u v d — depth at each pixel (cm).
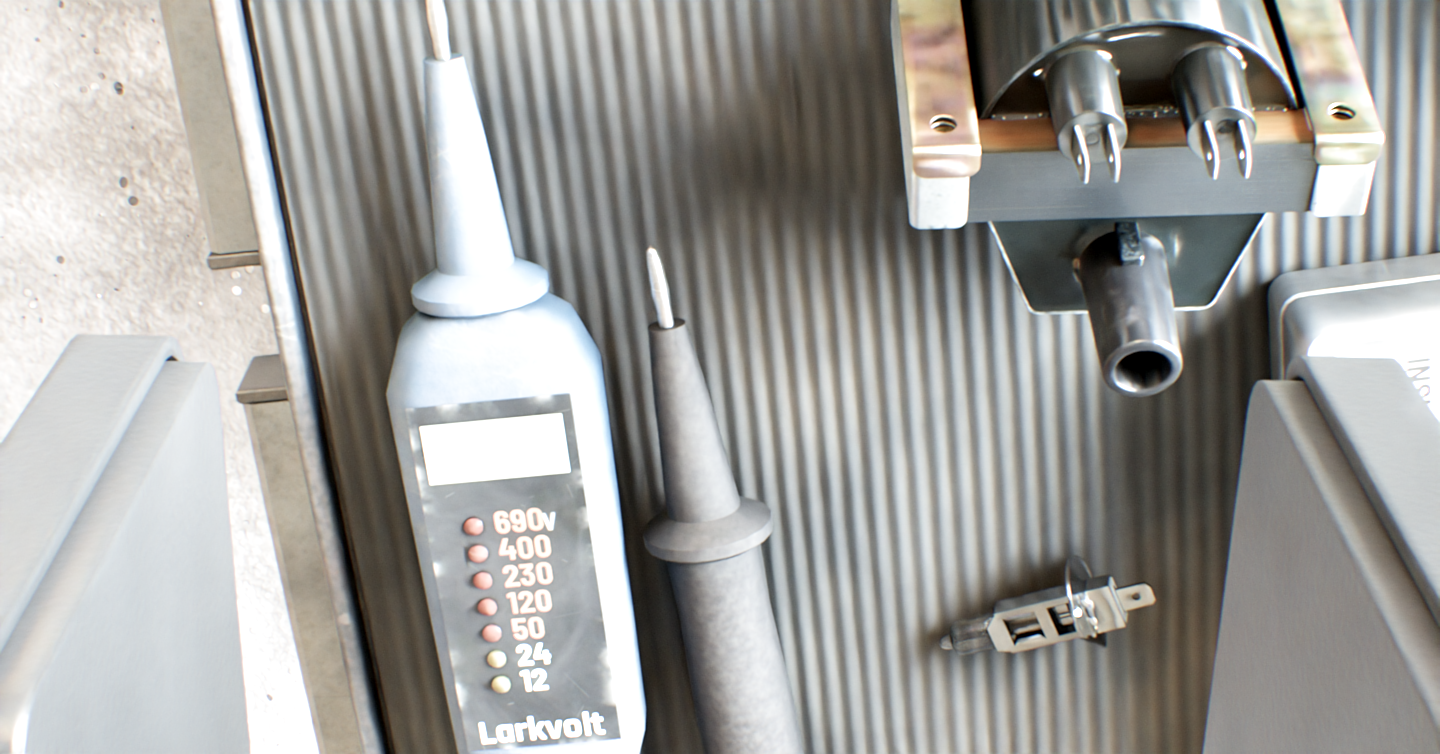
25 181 139.2
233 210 53.9
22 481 10.2
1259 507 11.7
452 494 49.4
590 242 49.8
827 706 54.8
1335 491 10.5
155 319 143.0
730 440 51.8
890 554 53.0
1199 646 54.0
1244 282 50.0
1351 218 49.3
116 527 10.0
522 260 48.8
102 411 10.8
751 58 48.0
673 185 49.2
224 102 52.8
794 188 49.2
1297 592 10.9
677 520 50.9
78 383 11.1
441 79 46.5
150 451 10.7
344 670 59.4
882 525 52.7
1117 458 51.9
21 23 134.9
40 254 141.2
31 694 8.8
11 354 144.2
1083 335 50.6
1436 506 10.1
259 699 155.0
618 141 48.8
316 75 48.3
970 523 52.6
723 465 50.4
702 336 50.7
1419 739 8.9
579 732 52.0
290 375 50.9
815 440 51.8
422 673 54.6
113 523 10.1
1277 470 11.3
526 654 51.1
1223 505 52.3
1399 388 11.3
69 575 9.6
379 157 49.1
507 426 48.6
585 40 47.9
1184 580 53.2
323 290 50.4
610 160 49.0
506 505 49.5
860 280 50.1
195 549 11.5
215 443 12.0
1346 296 47.8
